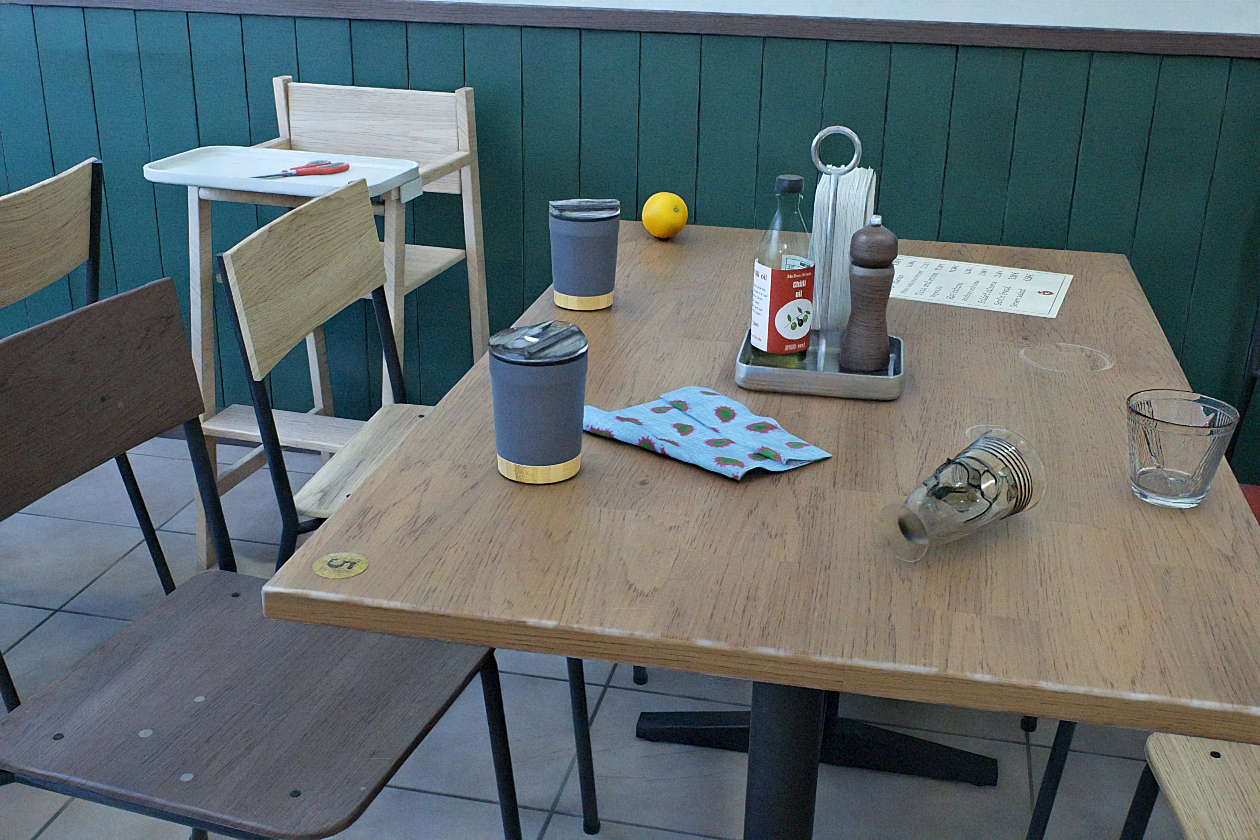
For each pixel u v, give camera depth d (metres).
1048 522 1.138
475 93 2.751
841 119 2.615
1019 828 1.945
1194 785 1.295
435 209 2.859
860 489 1.192
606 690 2.254
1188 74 2.458
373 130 2.652
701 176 2.713
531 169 2.783
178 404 1.582
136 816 1.933
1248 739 0.894
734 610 0.992
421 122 2.618
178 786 1.264
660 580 1.032
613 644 0.966
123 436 1.511
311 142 2.699
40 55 2.927
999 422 1.346
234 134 2.896
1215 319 2.597
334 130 2.675
